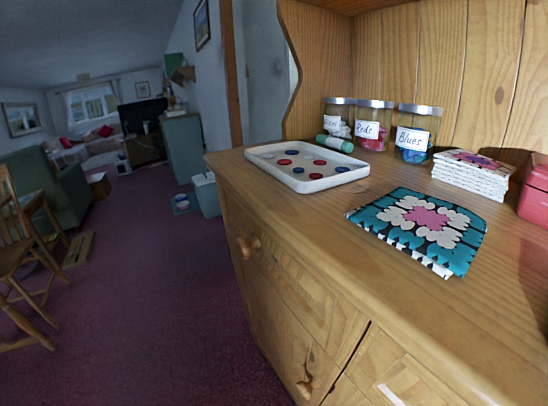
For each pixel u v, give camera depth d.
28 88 3.130
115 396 0.563
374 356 0.155
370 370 0.164
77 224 1.565
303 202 0.237
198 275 1.224
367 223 0.177
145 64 4.751
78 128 4.988
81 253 1.322
